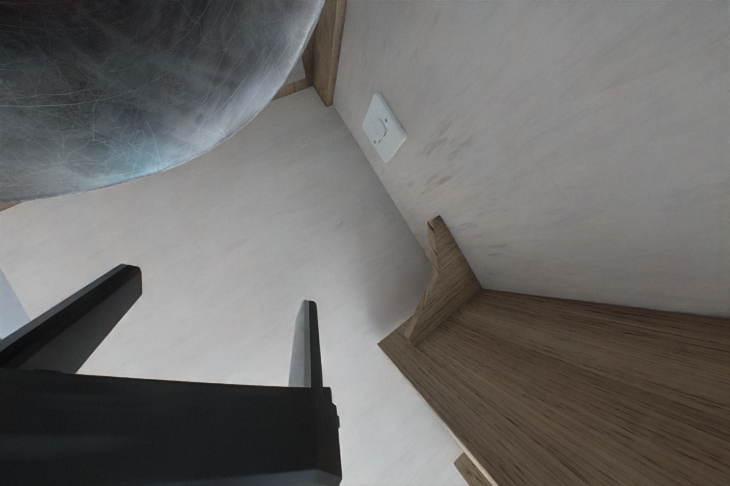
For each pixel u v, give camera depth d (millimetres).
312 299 405
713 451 93
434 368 254
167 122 175
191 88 175
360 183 458
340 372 400
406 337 324
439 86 233
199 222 375
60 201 328
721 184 112
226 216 387
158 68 170
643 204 144
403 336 361
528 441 140
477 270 348
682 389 117
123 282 91
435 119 262
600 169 155
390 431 407
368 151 446
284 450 56
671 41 103
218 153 397
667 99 114
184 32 167
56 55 148
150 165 170
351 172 456
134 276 97
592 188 166
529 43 152
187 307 354
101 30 160
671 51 105
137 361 327
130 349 327
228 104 178
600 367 154
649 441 108
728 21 88
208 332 357
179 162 179
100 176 153
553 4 131
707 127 107
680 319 149
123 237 344
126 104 165
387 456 399
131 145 165
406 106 291
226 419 56
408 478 403
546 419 145
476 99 207
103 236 337
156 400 53
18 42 138
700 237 128
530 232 233
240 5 151
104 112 159
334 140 457
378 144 379
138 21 164
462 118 231
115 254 338
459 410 189
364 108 376
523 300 271
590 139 152
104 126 158
